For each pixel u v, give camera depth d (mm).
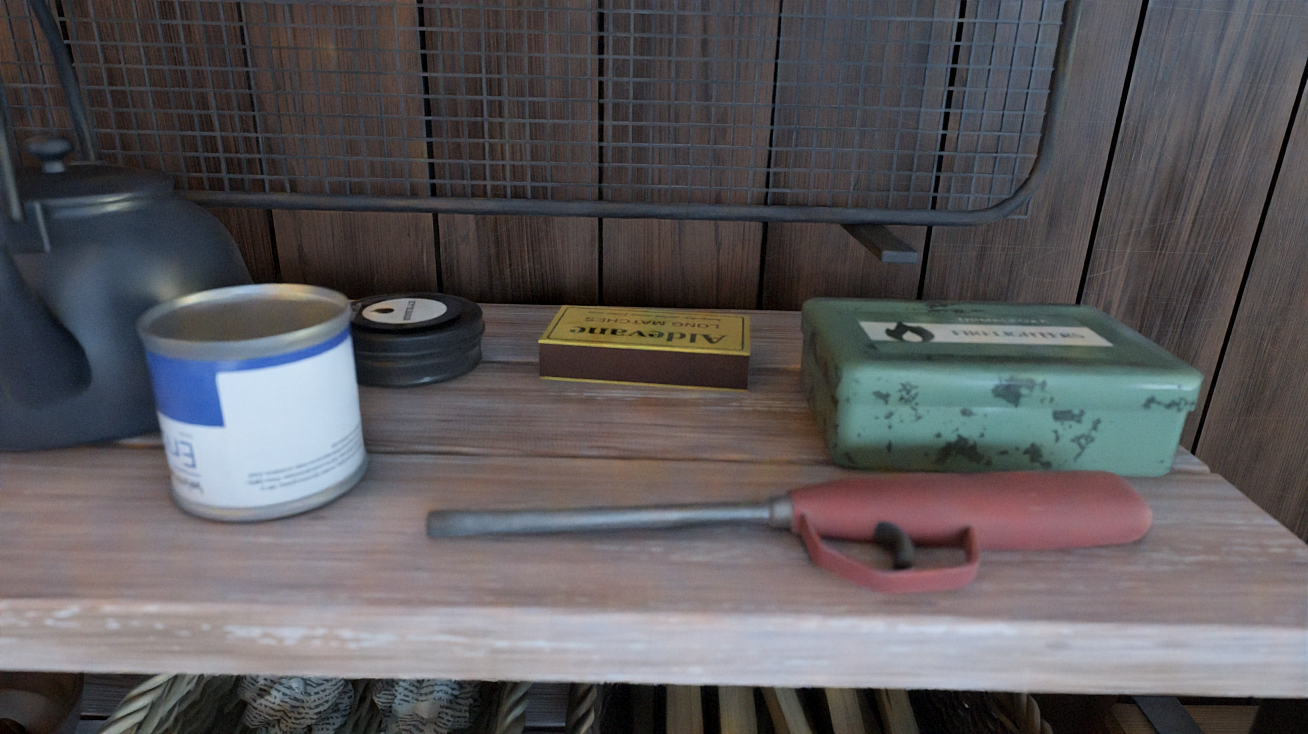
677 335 459
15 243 338
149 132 488
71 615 270
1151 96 550
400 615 271
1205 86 548
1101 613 278
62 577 282
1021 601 283
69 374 339
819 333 389
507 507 331
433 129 559
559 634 272
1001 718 470
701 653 275
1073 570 301
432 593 278
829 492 312
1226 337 616
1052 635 272
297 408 308
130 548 298
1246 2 529
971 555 292
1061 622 273
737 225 583
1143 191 573
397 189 574
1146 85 548
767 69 545
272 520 318
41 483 339
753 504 314
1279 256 590
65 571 285
